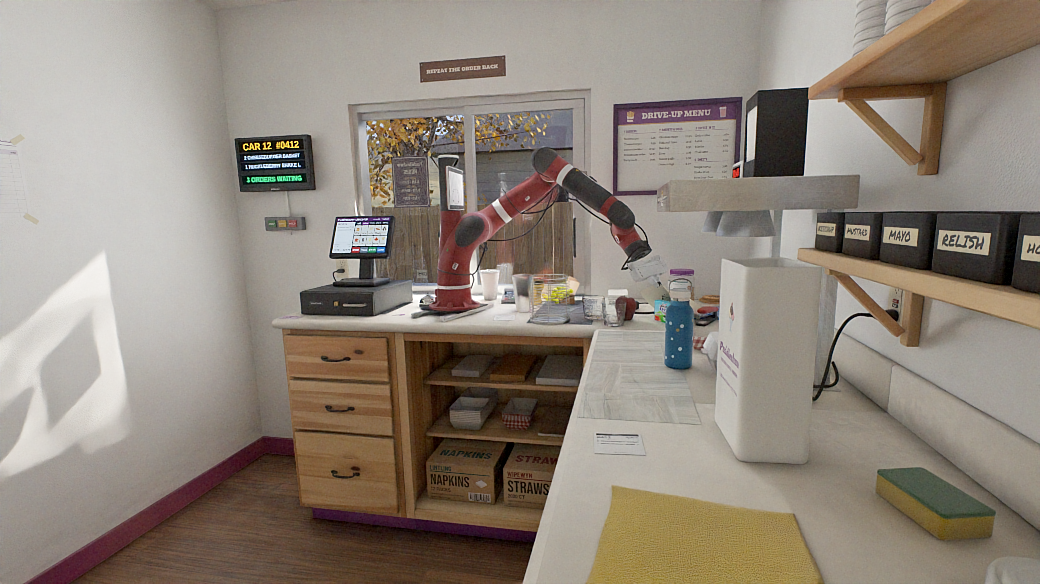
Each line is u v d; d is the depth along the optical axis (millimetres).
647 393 1100
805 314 745
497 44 2255
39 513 1770
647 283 2297
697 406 1024
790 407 772
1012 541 594
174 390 2299
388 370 1938
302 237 2607
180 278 2323
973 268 517
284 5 2421
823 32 1370
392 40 2345
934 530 604
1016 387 675
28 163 1725
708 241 2215
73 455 1879
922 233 609
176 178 2295
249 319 2752
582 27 2173
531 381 2117
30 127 1729
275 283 2684
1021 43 635
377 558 1964
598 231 2303
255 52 2490
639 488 725
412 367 2054
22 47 1702
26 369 1727
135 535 2107
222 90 2548
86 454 1924
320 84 2451
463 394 2396
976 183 758
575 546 602
